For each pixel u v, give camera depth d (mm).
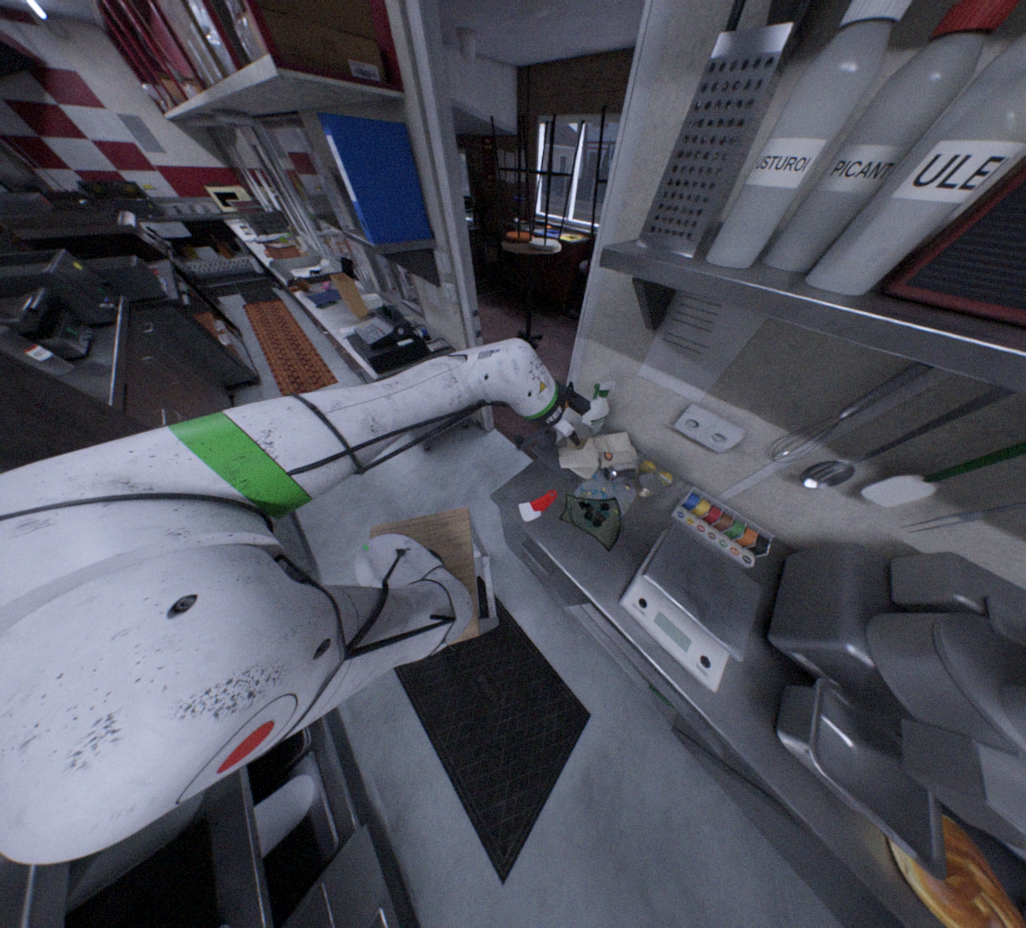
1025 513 398
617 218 586
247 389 2332
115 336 1287
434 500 1686
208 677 111
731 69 301
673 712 968
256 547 186
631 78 450
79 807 85
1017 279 235
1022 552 422
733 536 685
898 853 388
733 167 314
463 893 795
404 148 880
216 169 3612
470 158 3962
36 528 129
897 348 257
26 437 618
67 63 2670
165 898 524
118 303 1531
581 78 2536
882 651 397
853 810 418
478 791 921
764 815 651
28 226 1852
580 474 824
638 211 535
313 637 156
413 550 524
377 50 740
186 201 3588
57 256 1323
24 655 105
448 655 1166
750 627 511
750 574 658
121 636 112
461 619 428
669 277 363
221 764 114
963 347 230
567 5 1676
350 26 684
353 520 1568
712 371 606
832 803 422
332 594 194
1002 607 371
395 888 794
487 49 2463
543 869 829
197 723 103
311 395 264
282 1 603
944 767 318
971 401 355
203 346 1995
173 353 1732
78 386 1027
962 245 245
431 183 931
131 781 90
